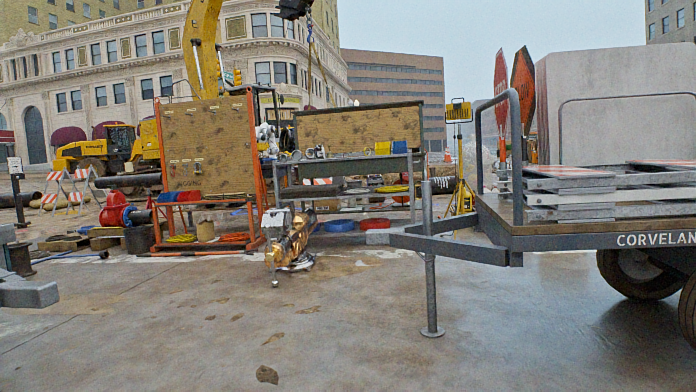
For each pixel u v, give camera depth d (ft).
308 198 13.272
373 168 15.890
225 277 10.868
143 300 9.426
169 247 15.123
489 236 6.517
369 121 15.602
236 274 11.080
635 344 5.846
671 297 7.342
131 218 15.746
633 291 7.203
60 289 10.643
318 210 16.957
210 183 15.097
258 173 14.716
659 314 6.716
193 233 17.673
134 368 6.261
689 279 4.964
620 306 7.193
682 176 4.534
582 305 7.399
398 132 15.466
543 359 5.713
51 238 15.824
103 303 9.352
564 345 6.040
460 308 7.760
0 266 6.896
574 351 5.841
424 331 6.866
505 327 6.814
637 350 5.677
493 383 5.253
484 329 6.810
